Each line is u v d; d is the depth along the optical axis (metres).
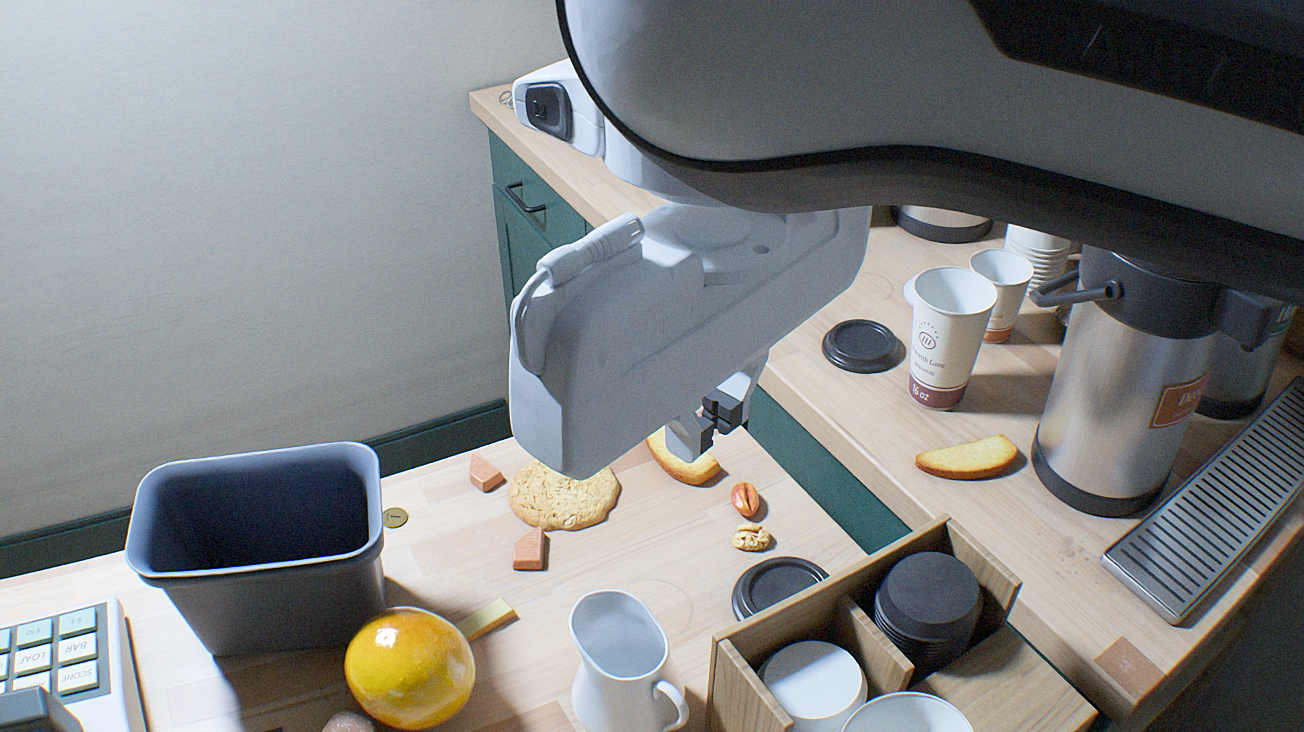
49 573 0.747
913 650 0.561
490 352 2.147
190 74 1.580
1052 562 0.722
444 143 1.876
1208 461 0.778
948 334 0.870
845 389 0.974
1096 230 0.148
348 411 2.040
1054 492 0.791
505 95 1.811
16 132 1.457
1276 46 0.113
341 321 1.938
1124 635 0.632
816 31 0.162
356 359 1.993
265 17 1.603
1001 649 0.567
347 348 1.972
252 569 0.604
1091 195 0.144
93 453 1.782
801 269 0.406
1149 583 0.662
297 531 0.737
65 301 1.629
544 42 1.880
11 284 1.558
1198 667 0.947
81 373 1.702
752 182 0.191
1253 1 0.114
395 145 1.829
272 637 0.673
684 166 0.198
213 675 0.662
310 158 1.758
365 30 1.702
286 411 1.966
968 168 0.157
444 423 2.163
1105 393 0.716
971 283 0.920
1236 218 0.129
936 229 1.225
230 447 1.937
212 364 1.837
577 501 0.837
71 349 1.672
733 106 0.178
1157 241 0.140
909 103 0.160
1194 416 0.860
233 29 1.584
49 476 1.750
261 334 1.863
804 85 0.168
